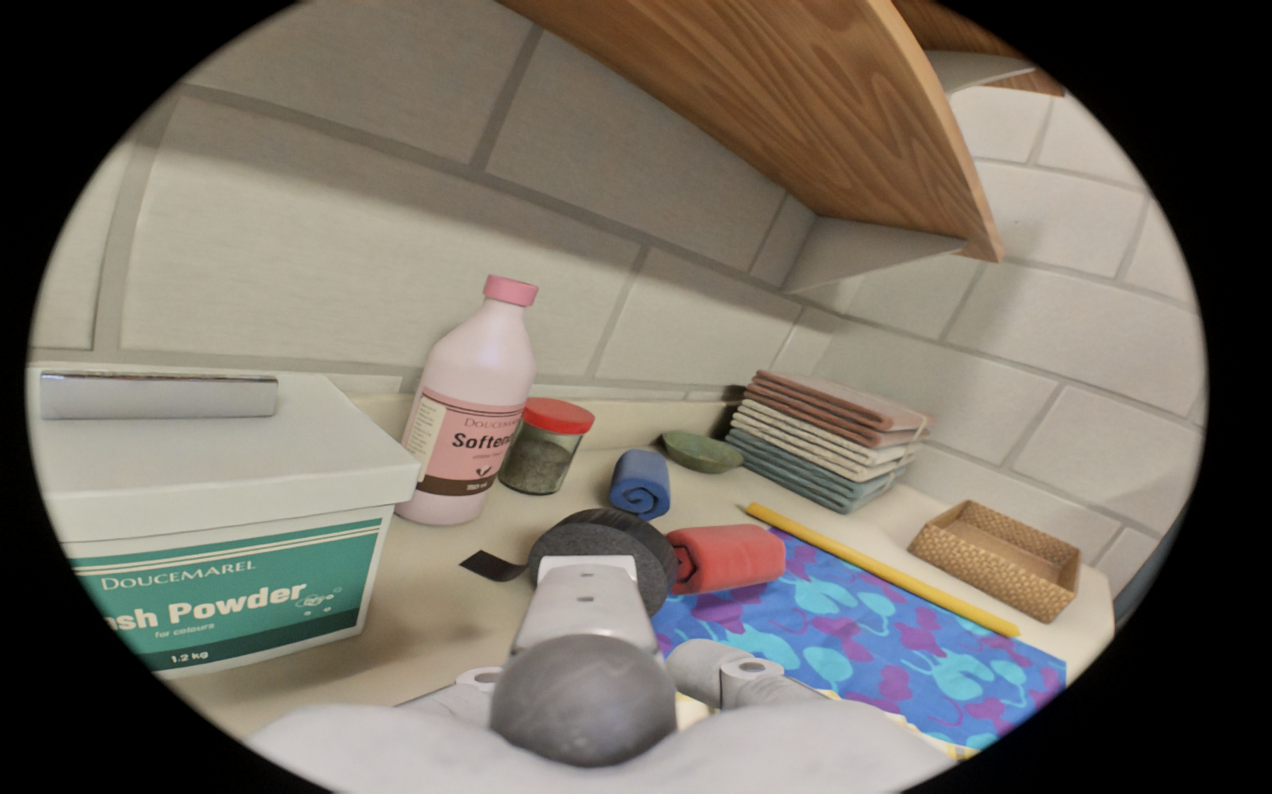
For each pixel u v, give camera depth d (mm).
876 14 202
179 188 243
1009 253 748
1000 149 748
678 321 604
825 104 329
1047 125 693
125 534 130
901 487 815
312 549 188
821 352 942
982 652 356
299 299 321
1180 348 583
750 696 109
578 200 425
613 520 282
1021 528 632
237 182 262
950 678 313
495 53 313
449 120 321
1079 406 680
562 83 357
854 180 480
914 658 331
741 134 445
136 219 237
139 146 216
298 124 267
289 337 329
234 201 266
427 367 322
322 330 342
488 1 288
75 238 216
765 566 353
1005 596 457
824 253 673
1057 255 701
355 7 243
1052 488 697
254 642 188
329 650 217
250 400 192
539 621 57
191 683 168
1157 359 607
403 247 349
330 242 315
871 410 585
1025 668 339
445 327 405
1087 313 675
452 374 309
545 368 501
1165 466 591
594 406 549
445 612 268
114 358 263
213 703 163
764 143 452
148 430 161
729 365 740
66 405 143
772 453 662
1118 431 642
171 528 140
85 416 150
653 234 503
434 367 315
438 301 389
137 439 153
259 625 186
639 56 333
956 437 794
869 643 339
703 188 515
